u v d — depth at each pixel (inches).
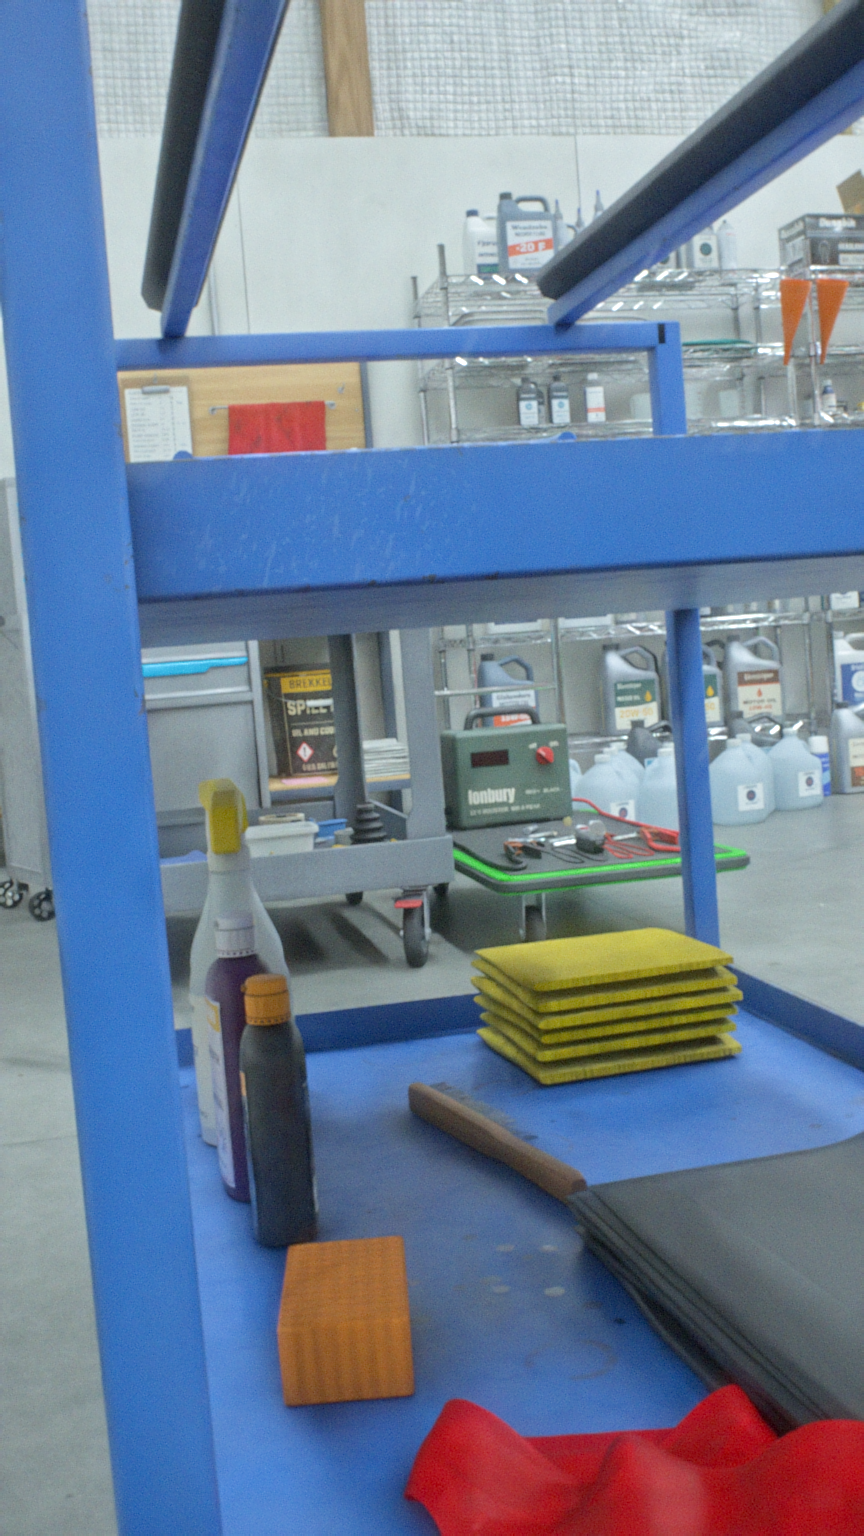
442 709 219.65
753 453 19.84
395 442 216.25
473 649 200.61
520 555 19.26
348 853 113.42
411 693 114.29
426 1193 45.03
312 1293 34.12
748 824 183.68
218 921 45.81
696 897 65.84
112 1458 17.64
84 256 16.80
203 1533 17.82
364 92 213.32
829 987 99.73
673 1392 32.02
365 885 113.81
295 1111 41.47
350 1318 32.68
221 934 45.71
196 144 40.17
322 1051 62.16
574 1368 33.45
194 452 208.29
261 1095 41.29
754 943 115.29
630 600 38.37
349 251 213.51
